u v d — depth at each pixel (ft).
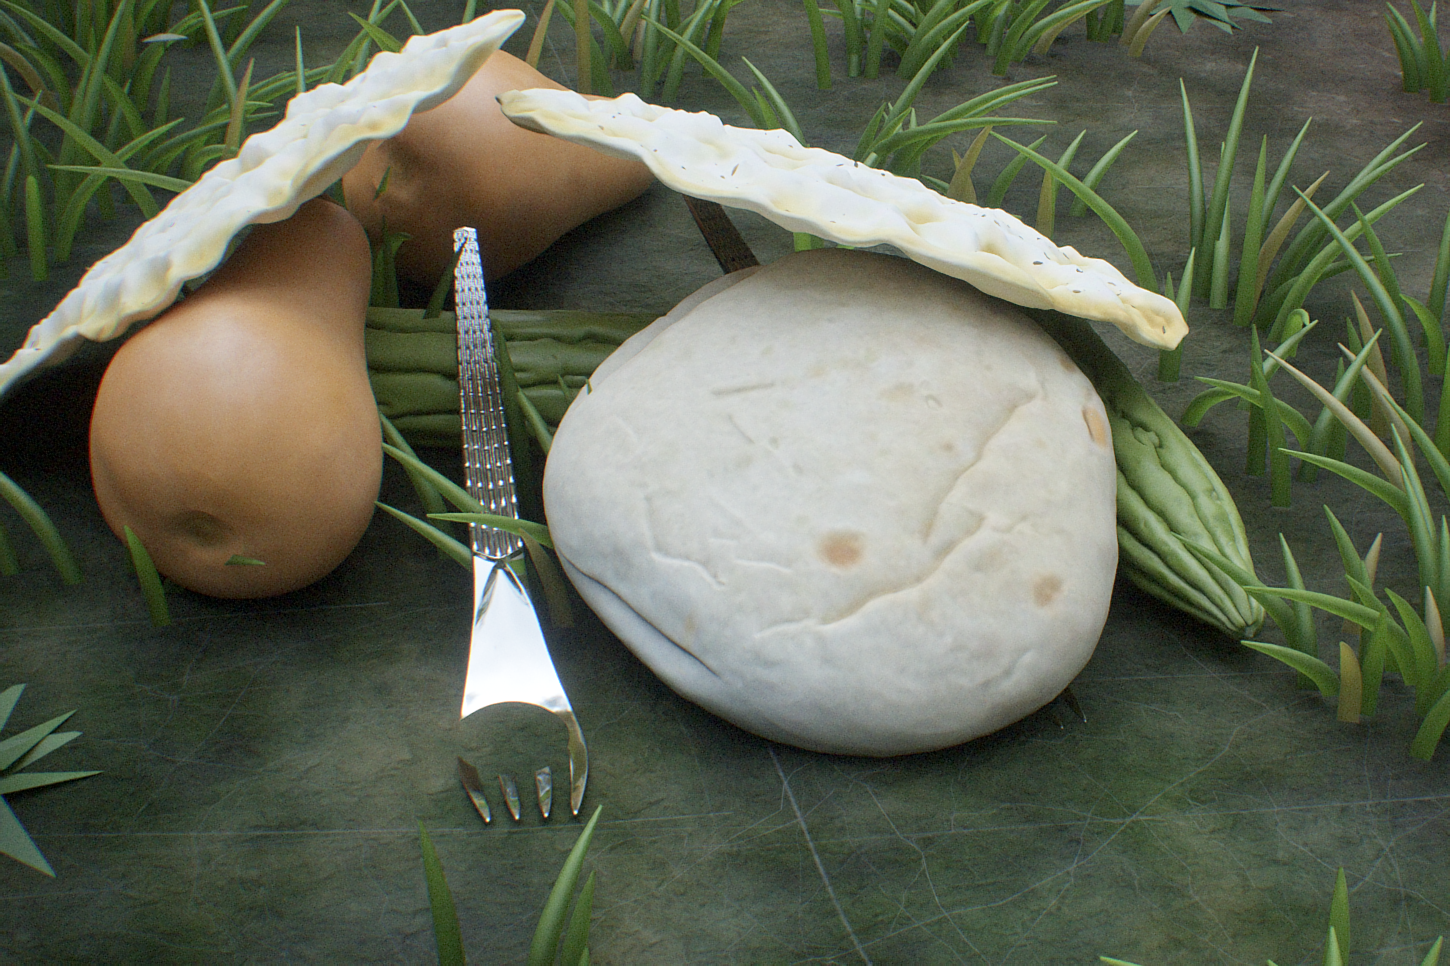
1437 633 1.680
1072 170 2.509
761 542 1.544
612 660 1.636
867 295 1.681
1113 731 1.600
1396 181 2.546
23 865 1.372
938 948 1.387
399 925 1.364
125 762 1.479
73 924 1.329
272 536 1.589
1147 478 1.719
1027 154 2.128
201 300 1.629
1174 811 1.523
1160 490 1.709
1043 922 1.415
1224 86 2.785
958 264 1.635
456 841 1.442
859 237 1.623
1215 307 2.221
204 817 1.436
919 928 1.403
